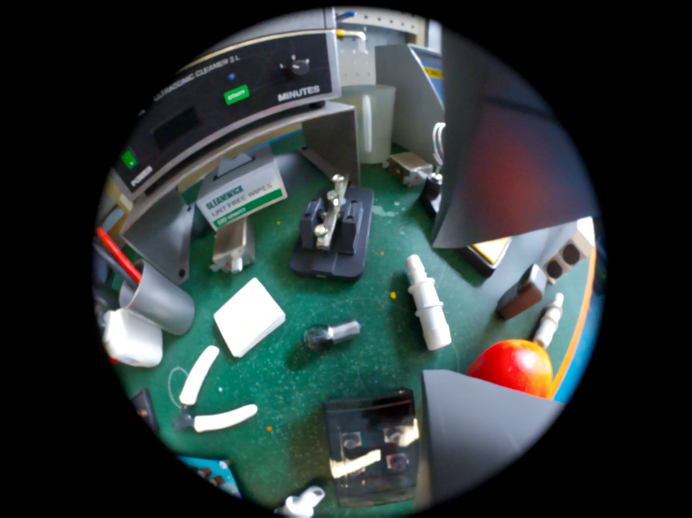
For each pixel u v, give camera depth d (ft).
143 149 0.259
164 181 0.416
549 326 0.370
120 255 0.303
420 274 0.529
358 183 0.816
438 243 0.233
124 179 0.262
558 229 0.519
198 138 0.371
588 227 0.310
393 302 0.558
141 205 0.364
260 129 0.466
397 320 0.528
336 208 0.622
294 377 0.457
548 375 0.190
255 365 0.473
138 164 0.275
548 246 0.558
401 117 0.910
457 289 0.559
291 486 0.259
